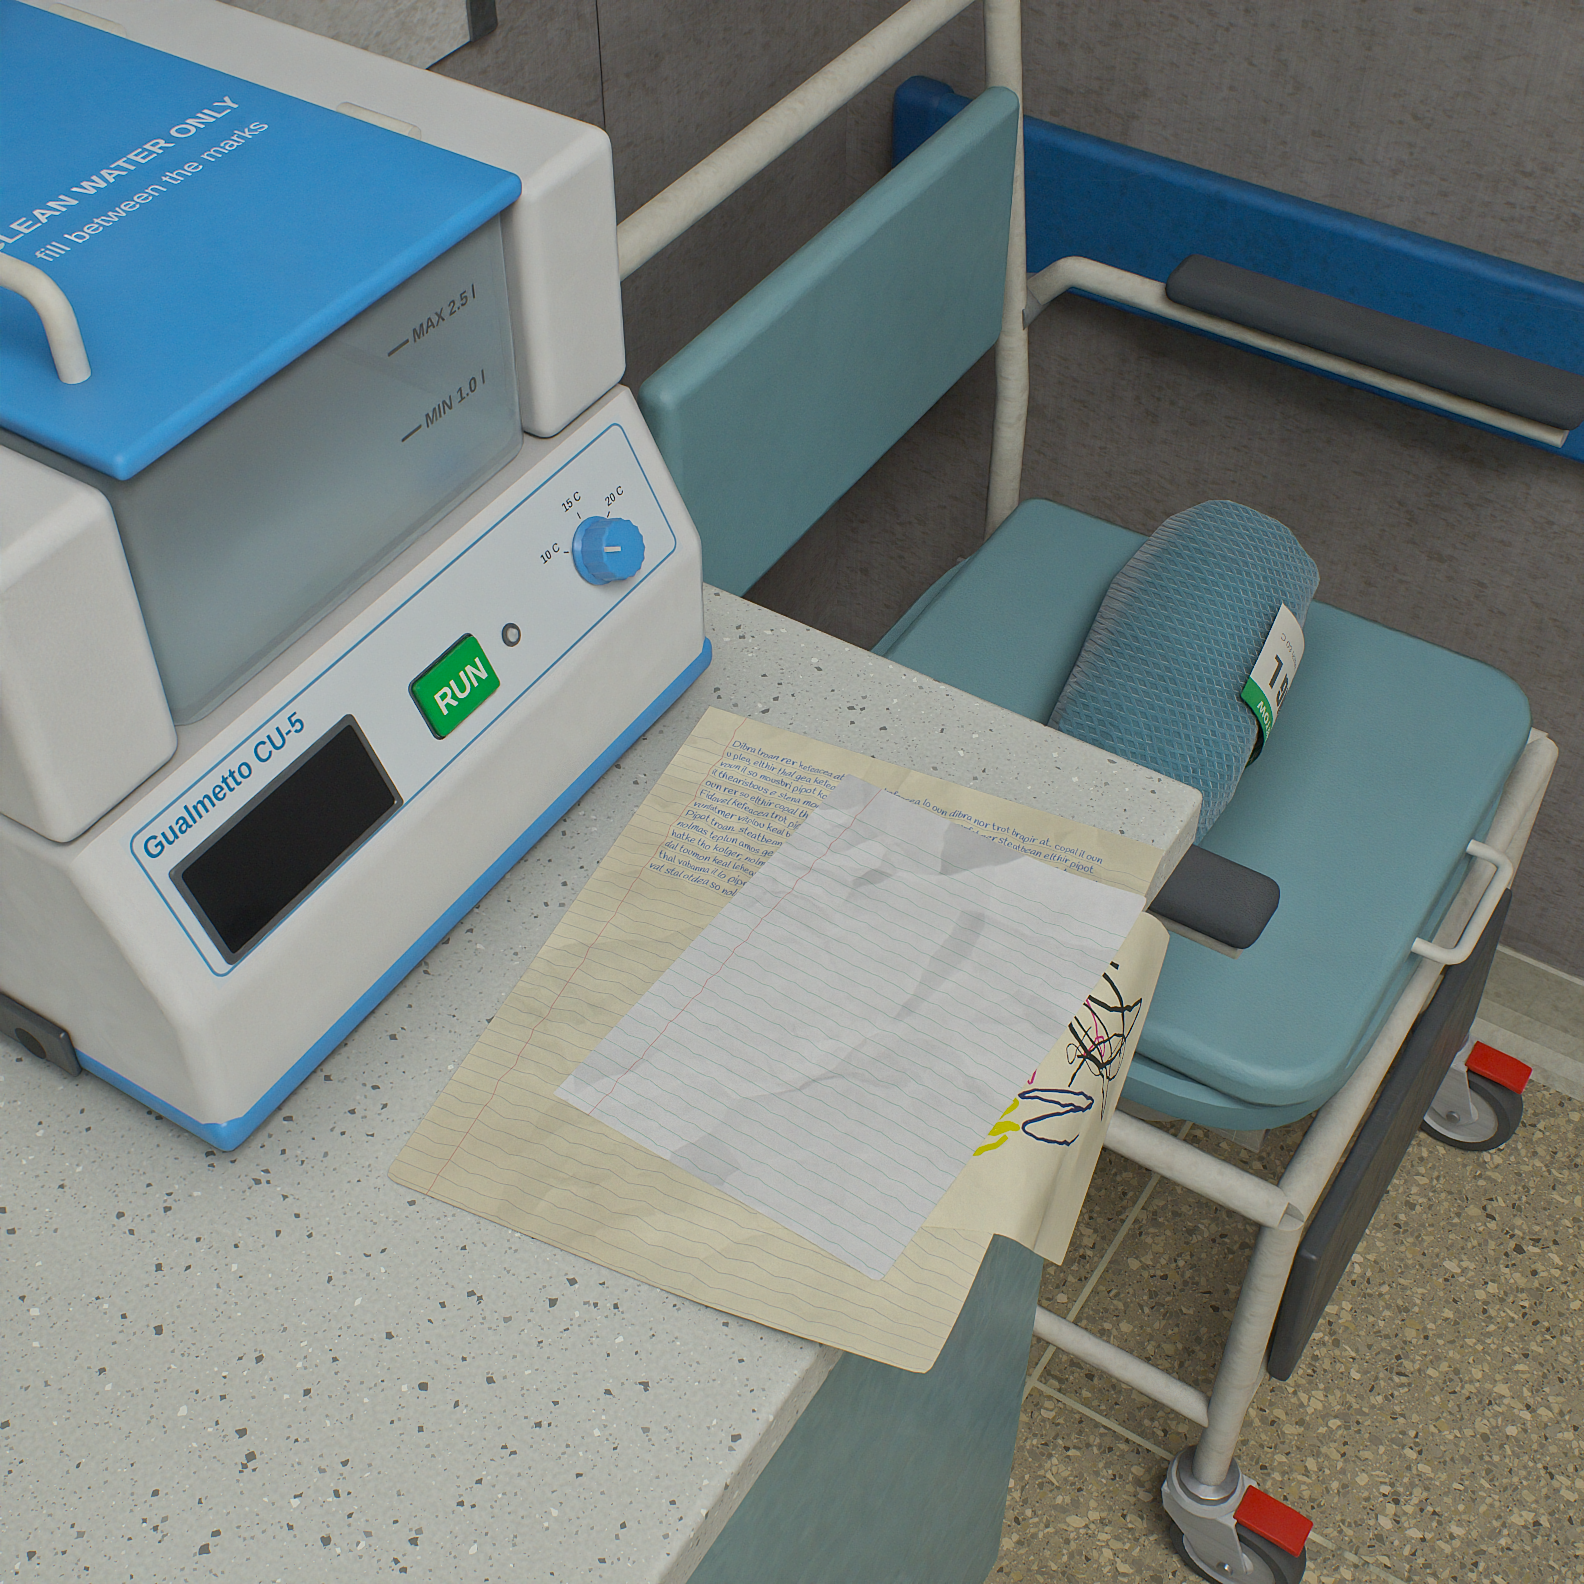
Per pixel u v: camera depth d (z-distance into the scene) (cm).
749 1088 82.2
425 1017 84.9
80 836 70.6
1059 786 94.0
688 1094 82.0
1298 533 174.0
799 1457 90.6
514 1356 74.4
